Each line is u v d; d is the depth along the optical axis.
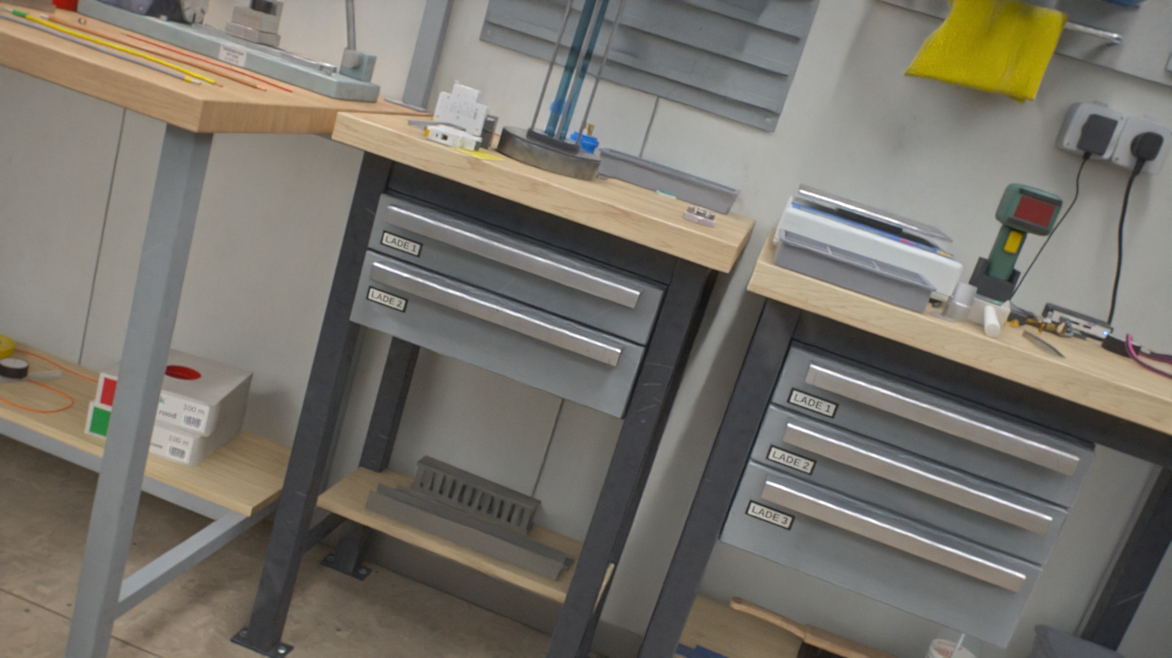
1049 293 1.693
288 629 1.769
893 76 1.678
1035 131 1.649
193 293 2.028
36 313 2.114
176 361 1.880
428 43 1.791
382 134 1.410
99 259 2.065
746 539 1.373
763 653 1.720
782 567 1.883
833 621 1.883
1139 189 1.634
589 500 1.938
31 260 2.092
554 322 1.445
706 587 1.922
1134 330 1.677
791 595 1.890
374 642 1.808
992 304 1.301
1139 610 1.763
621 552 1.861
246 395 1.945
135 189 2.010
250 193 1.960
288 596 1.681
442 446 1.980
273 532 1.631
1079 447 1.261
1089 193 1.651
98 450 1.749
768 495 1.319
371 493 1.775
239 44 1.621
